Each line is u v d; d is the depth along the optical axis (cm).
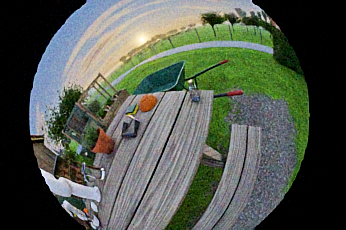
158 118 41.5
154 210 17.4
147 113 47.3
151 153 32.3
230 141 45.6
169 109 41.7
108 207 20.1
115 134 51.0
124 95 203.5
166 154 29.6
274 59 80.7
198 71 180.5
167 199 19.4
